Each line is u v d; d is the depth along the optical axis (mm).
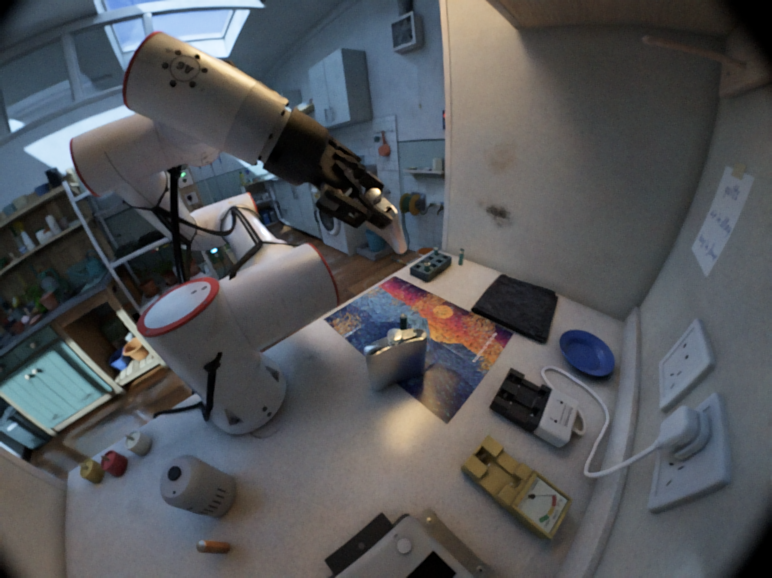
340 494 234
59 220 933
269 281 277
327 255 2793
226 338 246
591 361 321
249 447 286
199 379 241
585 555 112
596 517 140
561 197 392
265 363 344
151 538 164
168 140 189
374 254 2479
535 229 468
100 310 1357
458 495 218
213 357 242
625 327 355
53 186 776
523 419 263
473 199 555
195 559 157
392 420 310
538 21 227
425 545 142
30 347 705
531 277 527
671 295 223
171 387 1343
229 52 1943
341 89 1830
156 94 117
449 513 204
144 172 198
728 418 62
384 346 308
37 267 883
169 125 148
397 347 310
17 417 626
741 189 86
